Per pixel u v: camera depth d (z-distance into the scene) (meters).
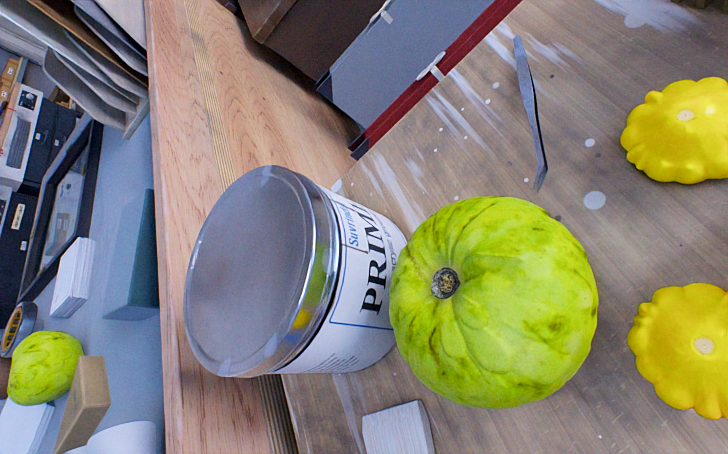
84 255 0.696
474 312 0.155
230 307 0.227
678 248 0.186
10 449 0.642
